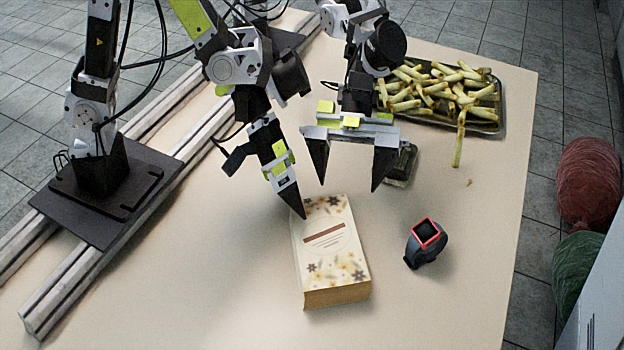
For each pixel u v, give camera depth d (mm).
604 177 1940
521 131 1051
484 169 956
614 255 826
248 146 797
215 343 679
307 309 720
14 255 752
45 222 804
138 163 878
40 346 662
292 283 757
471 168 958
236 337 686
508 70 1253
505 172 949
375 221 854
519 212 867
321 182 814
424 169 956
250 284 755
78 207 807
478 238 822
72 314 705
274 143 770
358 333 692
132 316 708
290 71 767
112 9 670
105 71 707
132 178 847
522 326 1724
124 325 695
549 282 1867
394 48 755
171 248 807
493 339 678
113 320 701
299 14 1497
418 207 879
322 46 1337
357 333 692
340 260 738
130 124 998
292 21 1459
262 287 751
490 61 1287
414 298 735
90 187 812
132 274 766
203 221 854
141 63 825
